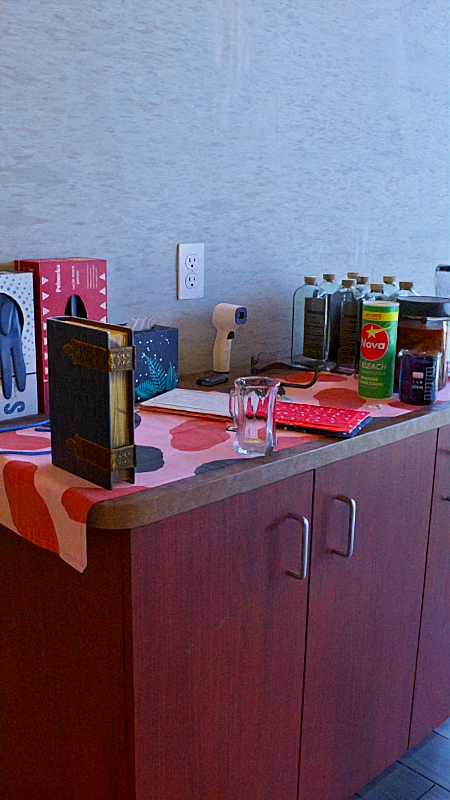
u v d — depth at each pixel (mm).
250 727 1238
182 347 1648
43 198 1360
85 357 976
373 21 1873
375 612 1434
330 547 1294
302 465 1160
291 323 1872
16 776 1373
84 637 1111
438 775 1710
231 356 1754
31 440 1190
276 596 1218
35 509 1033
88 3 1346
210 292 1674
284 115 1726
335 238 1926
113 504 947
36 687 1252
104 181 1439
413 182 2109
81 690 1144
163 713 1091
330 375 1676
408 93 2021
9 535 1233
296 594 1254
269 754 1288
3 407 1282
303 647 1296
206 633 1121
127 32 1411
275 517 1179
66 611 1137
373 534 1378
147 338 1418
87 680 1125
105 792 1143
